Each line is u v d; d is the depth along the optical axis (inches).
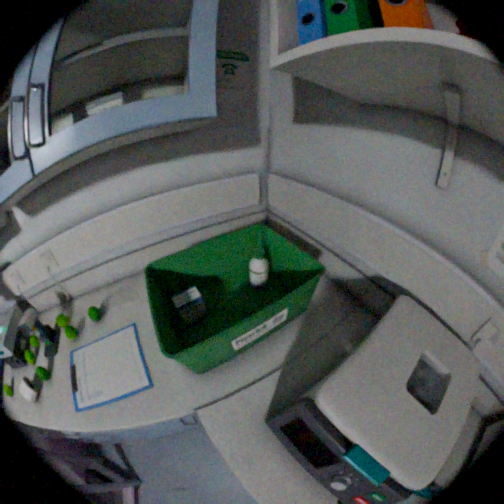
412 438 2.59
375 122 11.45
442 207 9.00
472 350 5.22
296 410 6.72
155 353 14.62
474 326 5.95
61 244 13.81
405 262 12.71
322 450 4.63
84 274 18.60
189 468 15.99
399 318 9.31
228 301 21.07
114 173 16.34
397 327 8.77
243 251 24.15
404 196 12.12
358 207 16.15
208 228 28.67
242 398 11.85
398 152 10.96
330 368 13.83
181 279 20.11
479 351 4.74
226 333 11.00
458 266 8.07
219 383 12.94
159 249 25.35
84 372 9.73
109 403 8.32
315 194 20.55
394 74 3.99
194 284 21.63
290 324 18.47
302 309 18.52
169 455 17.94
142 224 21.01
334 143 16.64
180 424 16.16
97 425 5.48
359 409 5.24
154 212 21.29
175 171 21.34
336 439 4.64
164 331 12.08
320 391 6.69
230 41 13.10
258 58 16.69
